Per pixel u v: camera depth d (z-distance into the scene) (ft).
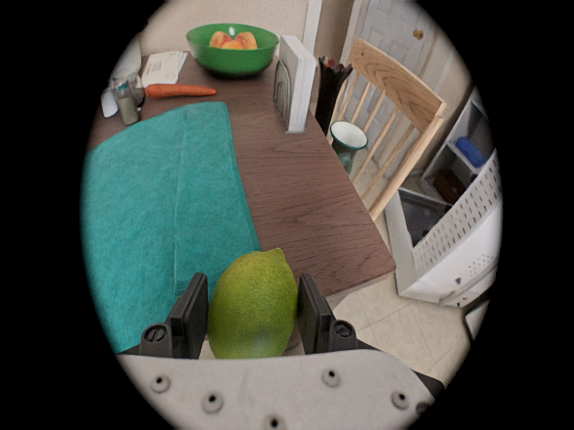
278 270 0.360
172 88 1.353
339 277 0.816
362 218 1.024
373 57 1.709
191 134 1.106
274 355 0.329
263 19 2.166
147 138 1.089
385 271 0.867
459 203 2.391
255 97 1.575
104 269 0.642
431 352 2.963
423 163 5.580
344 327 0.281
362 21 5.317
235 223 0.861
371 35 5.165
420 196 4.225
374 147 1.838
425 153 5.249
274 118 1.434
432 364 2.846
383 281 3.615
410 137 4.497
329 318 0.288
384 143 5.334
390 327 3.141
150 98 1.360
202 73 1.714
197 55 1.469
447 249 2.482
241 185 1.000
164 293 0.653
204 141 1.137
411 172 5.626
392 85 1.591
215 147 1.132
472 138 4.634
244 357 0.304
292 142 1.300
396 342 3.010
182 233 0.766
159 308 0.622
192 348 0.273
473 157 4.033
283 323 0.333
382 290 3.508
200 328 0.321
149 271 0.683
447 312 3.423
